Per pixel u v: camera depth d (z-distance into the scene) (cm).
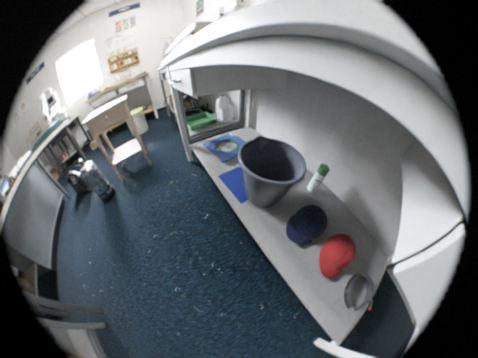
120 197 97.5
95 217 82.0
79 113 124.6
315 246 56.2
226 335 43.1
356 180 60.8
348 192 68.7
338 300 36.9
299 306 51.6
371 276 39.4
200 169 118.5
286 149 64.0
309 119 74.1
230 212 91.7
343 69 6.3
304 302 39.9
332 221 64.2
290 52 9.3
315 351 29.3
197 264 69.1
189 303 54.2
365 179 54.9
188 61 31.5
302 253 54.6
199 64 26.9
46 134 30.0
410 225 7.5
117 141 167.7
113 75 129.5
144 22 83.8
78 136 148.6
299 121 81.9
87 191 97.0
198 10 78.6
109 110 65.0
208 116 145.6
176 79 51.5
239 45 13.9
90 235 70.5
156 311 48.0
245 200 74.0
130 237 75.8
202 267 68.2
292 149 61.2
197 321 47.7
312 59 8.1
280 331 43.1
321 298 39.6
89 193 99.0
